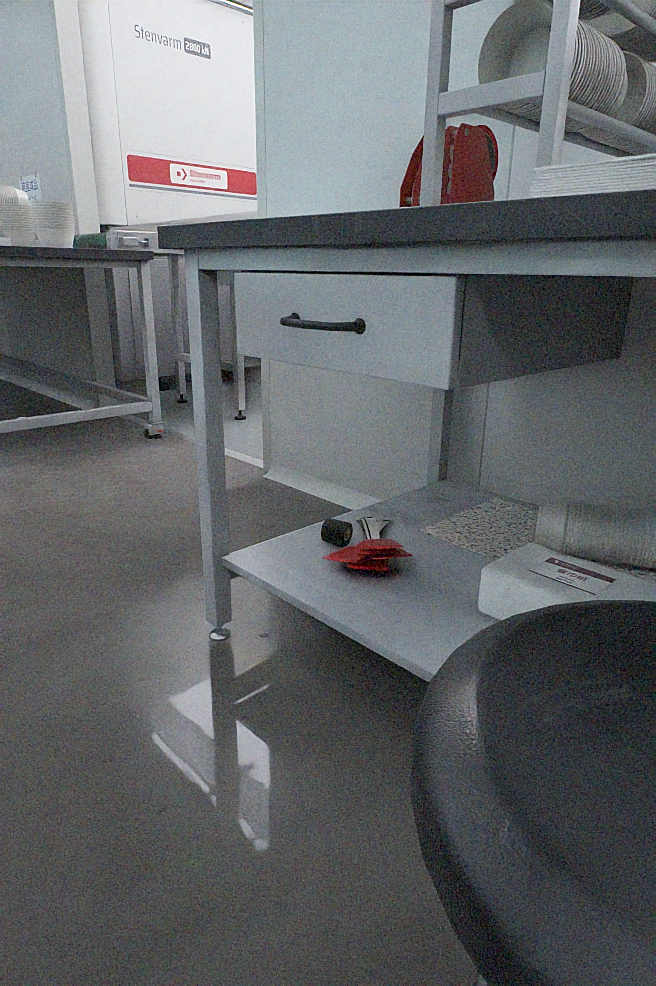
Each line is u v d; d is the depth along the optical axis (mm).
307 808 894
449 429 1674
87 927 728
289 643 1288
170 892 770
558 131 673
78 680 1163
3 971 681
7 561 1627
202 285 1057
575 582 970
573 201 557
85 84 3130
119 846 830
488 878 235
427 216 668
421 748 303
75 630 1323
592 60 750
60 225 2314
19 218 2375
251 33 3623
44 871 795
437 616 1034
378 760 983
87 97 3148
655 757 280
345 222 752
